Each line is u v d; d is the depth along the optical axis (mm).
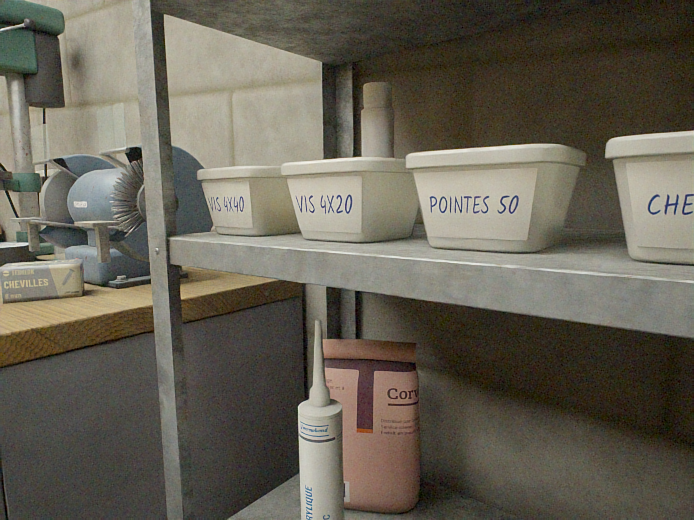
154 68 507
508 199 335
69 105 1451
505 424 676
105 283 784
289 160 885
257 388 820
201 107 1035
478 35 639
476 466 712
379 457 658
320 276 394
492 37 627
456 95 670
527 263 299
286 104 874
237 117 965
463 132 670
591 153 569
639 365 563
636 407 570
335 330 827
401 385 654
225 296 752
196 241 500
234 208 525
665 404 554
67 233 906
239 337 782
